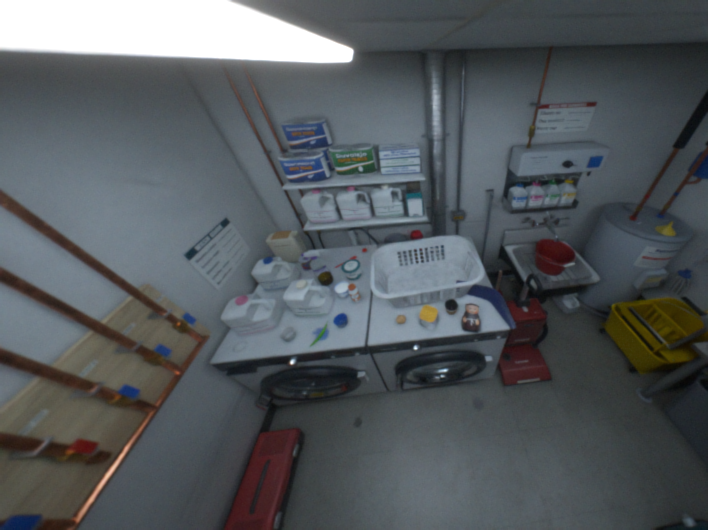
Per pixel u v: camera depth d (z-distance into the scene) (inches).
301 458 51.99
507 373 63.18
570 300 79.17
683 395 51.92
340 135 55.01
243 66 43.96
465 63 47.55
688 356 55.52
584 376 63.87
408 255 59.04
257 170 58.10
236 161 55.84
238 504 43.37
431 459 51.27
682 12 15.75
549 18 16.30
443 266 60.83
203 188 46.13
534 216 77.24
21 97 25.19
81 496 25.82
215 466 42.35
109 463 28.28
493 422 56.25
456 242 59.27
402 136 56.65
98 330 27.16
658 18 17.86
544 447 52.36
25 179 24.86
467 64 48.87
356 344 44.55
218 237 48.22
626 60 51.51
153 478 33.06
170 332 36.62
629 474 48.60
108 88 32.80
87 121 30.25
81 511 24.45
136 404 29.79
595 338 72.48
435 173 58.97
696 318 64.97
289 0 10.00
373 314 49.85
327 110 51.47
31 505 22.63
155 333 34.57
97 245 29.91
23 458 22.48
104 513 27.95
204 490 39.94
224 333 47.30
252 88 46.24
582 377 63.68
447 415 57.62
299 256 62.49
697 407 49.14
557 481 48.07
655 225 62.50
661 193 71.76
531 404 58.99
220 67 44.97
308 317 49.69
